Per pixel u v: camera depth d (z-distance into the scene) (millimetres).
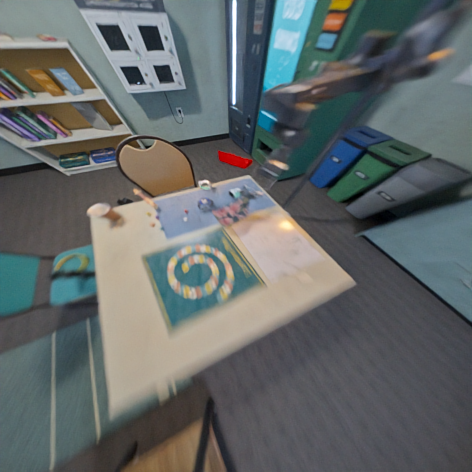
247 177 824
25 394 796
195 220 647
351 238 1431
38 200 1545
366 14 650
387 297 1144
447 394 860
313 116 1073
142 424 758
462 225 804
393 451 741
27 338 928
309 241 611
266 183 1830
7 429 730
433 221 897
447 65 871
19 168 1716
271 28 971
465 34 786
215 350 408
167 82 1486
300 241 607
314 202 1681
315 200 1699
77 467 682
